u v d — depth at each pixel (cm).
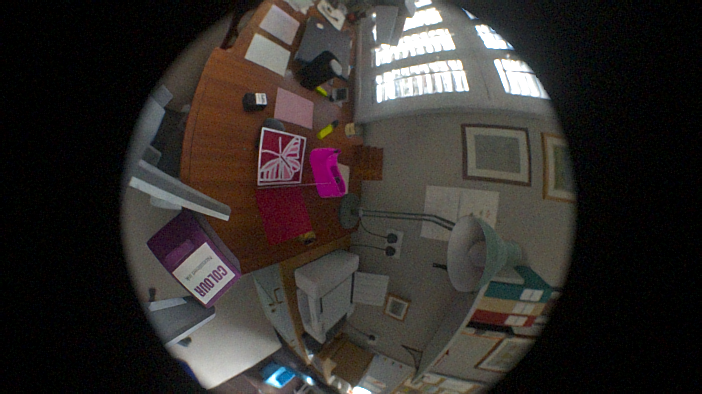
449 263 23.7
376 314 77.7
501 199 36.5
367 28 51.7
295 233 34.6
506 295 22.5
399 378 64.8
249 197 27.5
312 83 37.5
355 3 50.2
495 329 23.6
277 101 27.7
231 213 24.2
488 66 23.7
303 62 33.8
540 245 23.9
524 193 29.3
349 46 41.3
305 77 39.8
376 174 61.0
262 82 22.7
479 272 17.9
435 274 55.9
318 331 46.0
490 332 23.9
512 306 20.2
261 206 28.9
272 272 54.7
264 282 70.5
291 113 32.1
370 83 60.8
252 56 20.7
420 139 55.2
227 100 17.9
